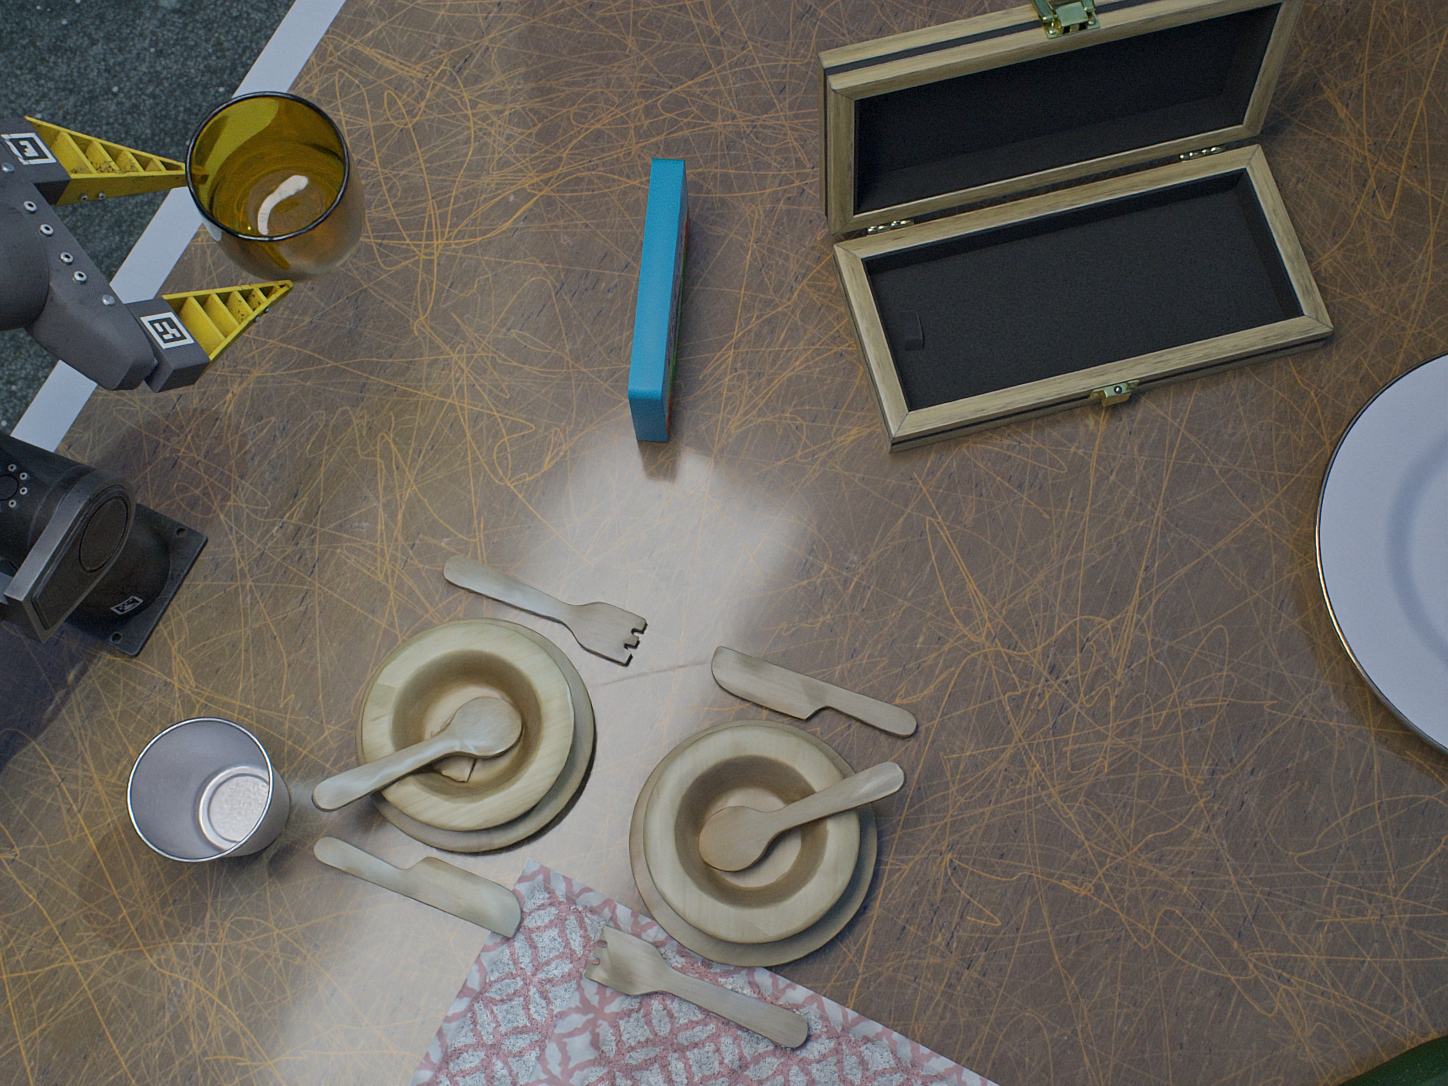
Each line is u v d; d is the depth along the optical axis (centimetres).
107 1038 88.5
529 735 90.9
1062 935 89.7
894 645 94.7
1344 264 101.7
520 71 106.3
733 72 106.2
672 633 95.0
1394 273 101.5
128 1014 88.8
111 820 92.0
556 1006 88.4
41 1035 88.5
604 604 94.9
